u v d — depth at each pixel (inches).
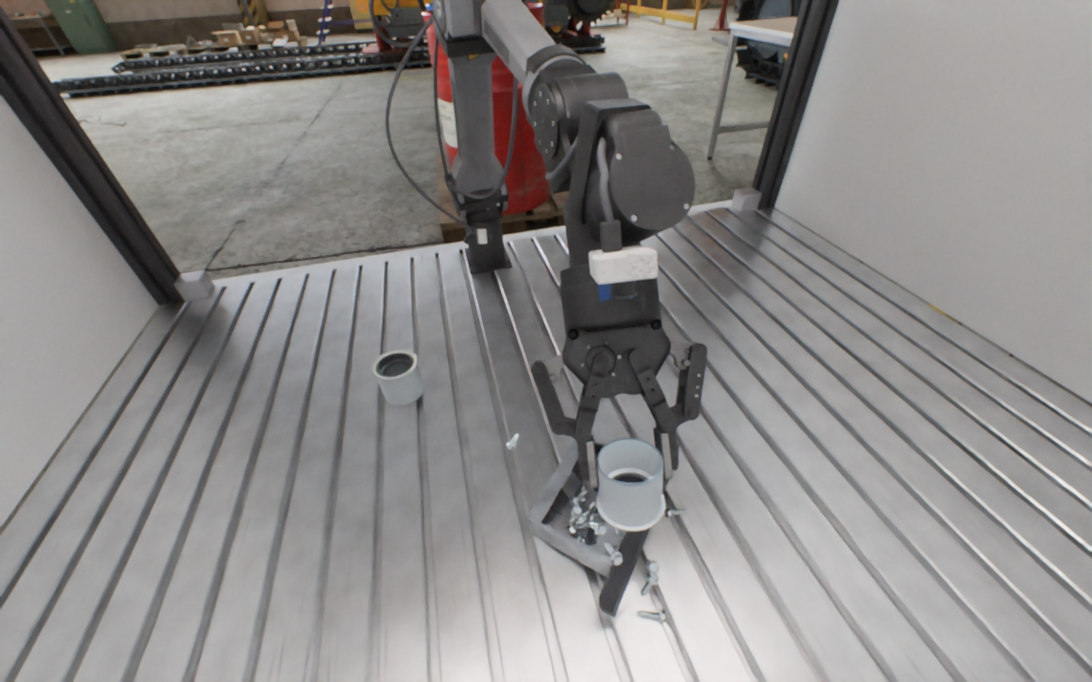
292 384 23.44
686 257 31.48
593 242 12.56
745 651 13.82
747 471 18.50
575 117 12.11
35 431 20.00
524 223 97.39
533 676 13.35
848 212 30.30
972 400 20.57
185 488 18.89
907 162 25.89
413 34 269.33
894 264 27.84
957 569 15.08
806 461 18.52
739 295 27.70
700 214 36.60
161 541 17.13
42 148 23.13
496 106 81.61
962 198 23.52
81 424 21.96
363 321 27.42
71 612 15.32
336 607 15.06
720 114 123.55
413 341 25.80
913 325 24.78
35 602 15.63
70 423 21.77
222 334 27.06
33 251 21.61
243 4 396.61
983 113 21.93
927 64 23.90
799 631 14.00
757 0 201.59
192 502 18.45
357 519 17.46
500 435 20.31
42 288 21.70
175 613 15.14
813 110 31.45
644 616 14.43
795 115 32.32
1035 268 21.12
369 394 22.63
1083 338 19.95
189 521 18.06
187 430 21.87
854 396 21.07
